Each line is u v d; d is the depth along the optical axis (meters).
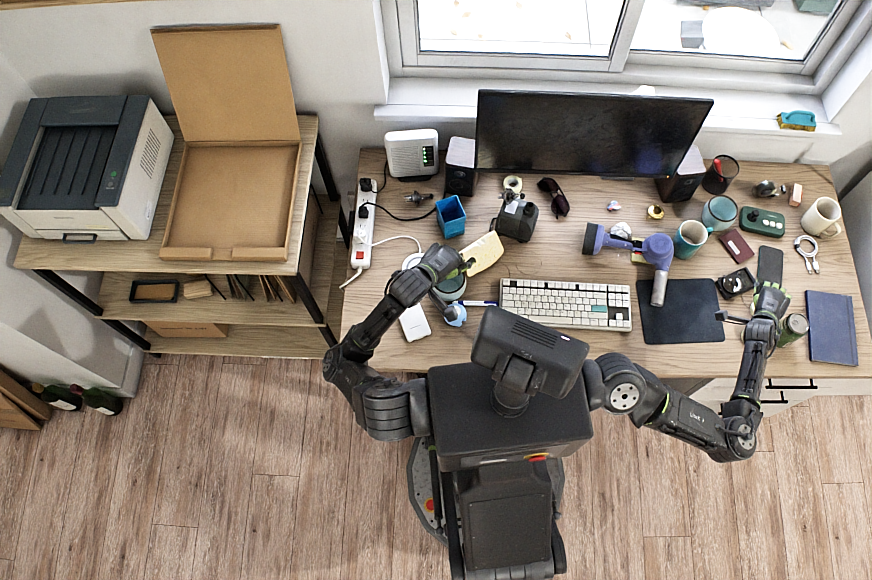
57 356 1.907
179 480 2.234
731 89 1.803
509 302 1.702
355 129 1.876
